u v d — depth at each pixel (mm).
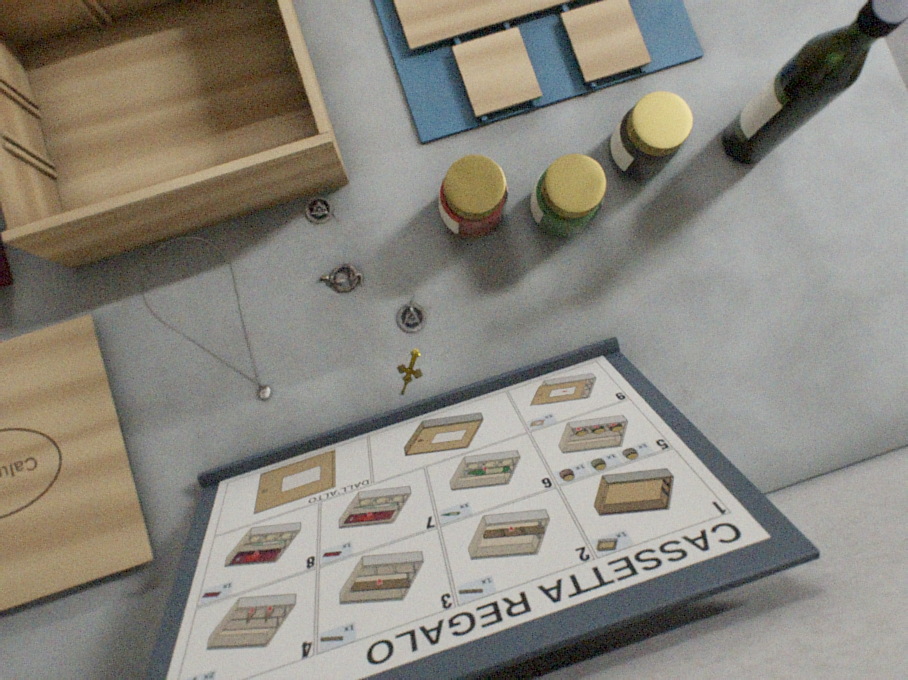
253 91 766
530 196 759
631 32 767
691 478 514
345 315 740
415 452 650
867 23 525
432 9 770
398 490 602
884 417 728
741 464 720
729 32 786
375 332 738
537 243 752
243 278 745
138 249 749
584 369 705
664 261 750
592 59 763
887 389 732
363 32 785
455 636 441
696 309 743
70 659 692
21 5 715
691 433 563
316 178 719
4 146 667
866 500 590
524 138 768
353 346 736
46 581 686
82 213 635
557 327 739
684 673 389
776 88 638
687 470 523
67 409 709
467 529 531
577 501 525
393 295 743
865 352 737
